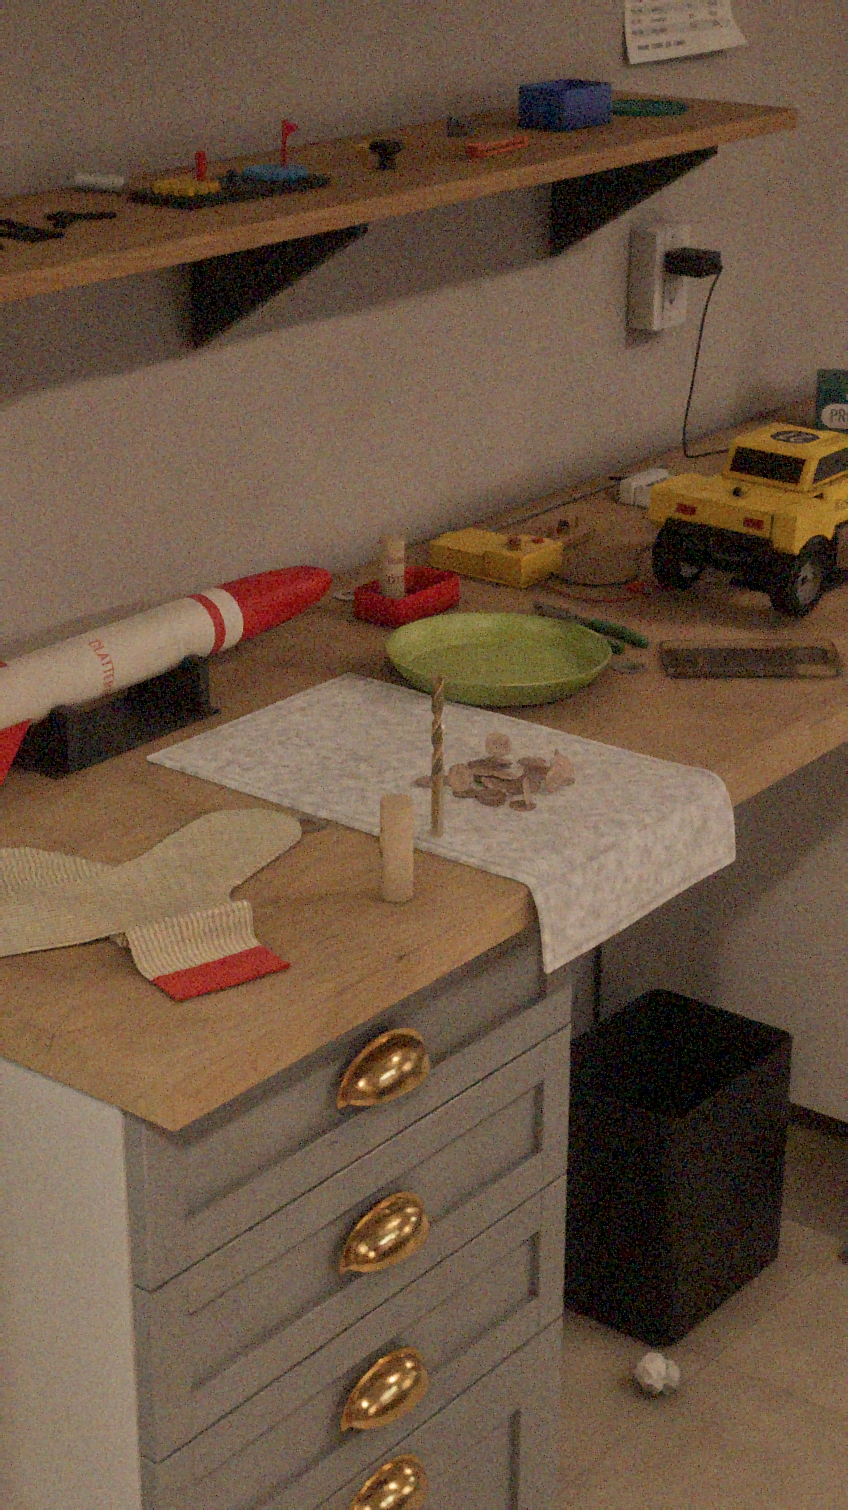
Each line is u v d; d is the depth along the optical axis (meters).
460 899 1.878
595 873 1.951
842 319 3.341
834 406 3.061
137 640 2.161
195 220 2.032
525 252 2.746
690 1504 2.621
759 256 3.136
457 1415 2.084
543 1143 2.091
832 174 3.230
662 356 3.014
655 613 2.488
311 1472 1.930
